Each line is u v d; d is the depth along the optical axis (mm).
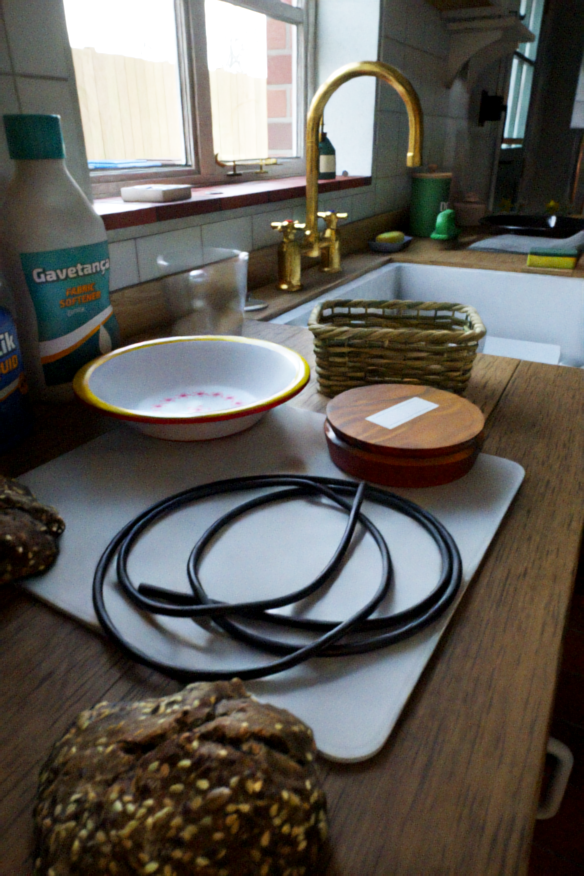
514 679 303
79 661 315
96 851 198
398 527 415
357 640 322
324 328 587
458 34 1791
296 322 964
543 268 1253
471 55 1797
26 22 615
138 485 467
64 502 445
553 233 1570
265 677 300
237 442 532
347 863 227
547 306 1237
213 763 217
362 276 1236
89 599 351
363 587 360
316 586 354
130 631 328
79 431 563
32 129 526
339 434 474
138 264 831
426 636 324
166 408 586
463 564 379
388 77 952
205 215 952
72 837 205
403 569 375
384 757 265
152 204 863
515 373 699
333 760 263
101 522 422
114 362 598
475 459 478
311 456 508
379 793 251
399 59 1493
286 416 582
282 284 1077
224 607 325
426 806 246
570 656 1486
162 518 426
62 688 299
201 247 947
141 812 204
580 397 631
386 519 424
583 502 450
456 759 264
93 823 205
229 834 203
